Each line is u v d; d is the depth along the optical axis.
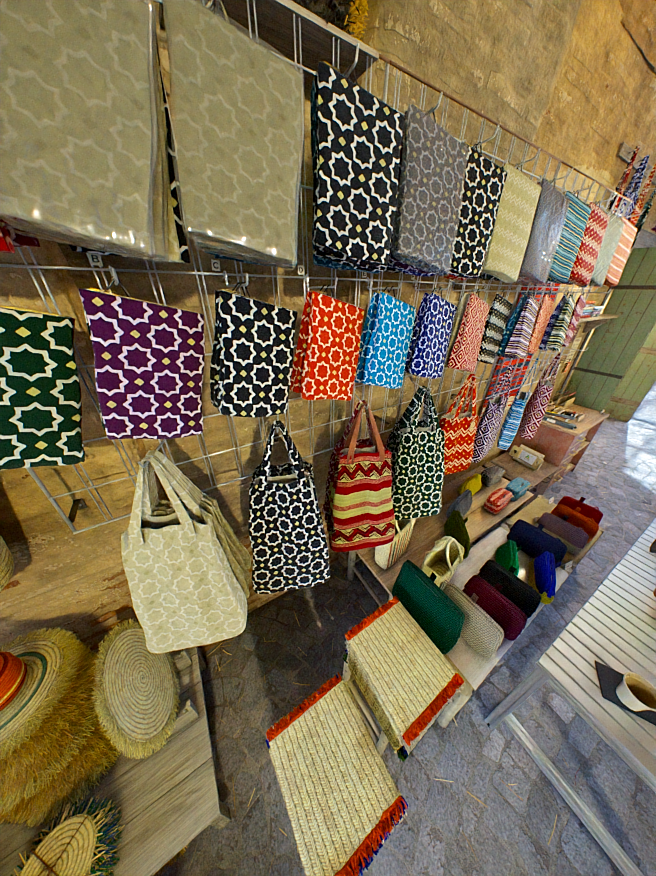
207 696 1.401
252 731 1.294
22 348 0.474
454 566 1.378
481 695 1.423
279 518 0.912
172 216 0.517
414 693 0.955
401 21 0.759
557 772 1.071
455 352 1.143
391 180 0.662
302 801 0.775
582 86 1.331
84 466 0.823
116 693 0.853
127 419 0.568
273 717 1.337
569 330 1.743
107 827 0.834
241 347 0.655
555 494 2.848
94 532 0.928
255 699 1.394
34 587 0.906
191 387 0.639
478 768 1.206
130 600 1.136
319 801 0.775
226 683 1.448
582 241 1.398
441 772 1.193
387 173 0.652
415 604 1.256
